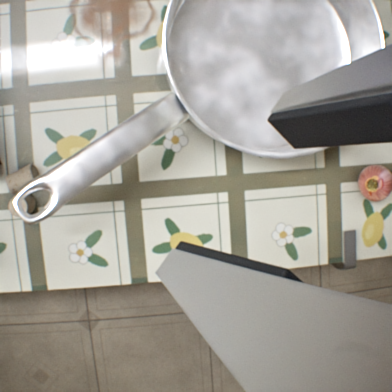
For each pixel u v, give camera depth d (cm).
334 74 8.6
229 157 53.2
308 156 53.9
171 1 43.2
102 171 41.0
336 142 8.8
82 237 52.2
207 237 53.6
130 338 130.8
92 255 52.5
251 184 53.8
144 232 52.8
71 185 40.4
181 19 50.4
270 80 52.2
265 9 51.4
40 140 50.7
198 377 134.0
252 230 54.1
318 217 54.8
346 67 8.4
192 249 8.5
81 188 40.7
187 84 51.2
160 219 52.9
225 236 53.8
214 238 53.7
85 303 128.6
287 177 54.1
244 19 51.2
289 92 9.7
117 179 52.0
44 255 51.9
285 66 52.2
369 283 136.7
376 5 53.1
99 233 52.3
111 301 129.3
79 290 128.1
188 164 52.6
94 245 52.4
